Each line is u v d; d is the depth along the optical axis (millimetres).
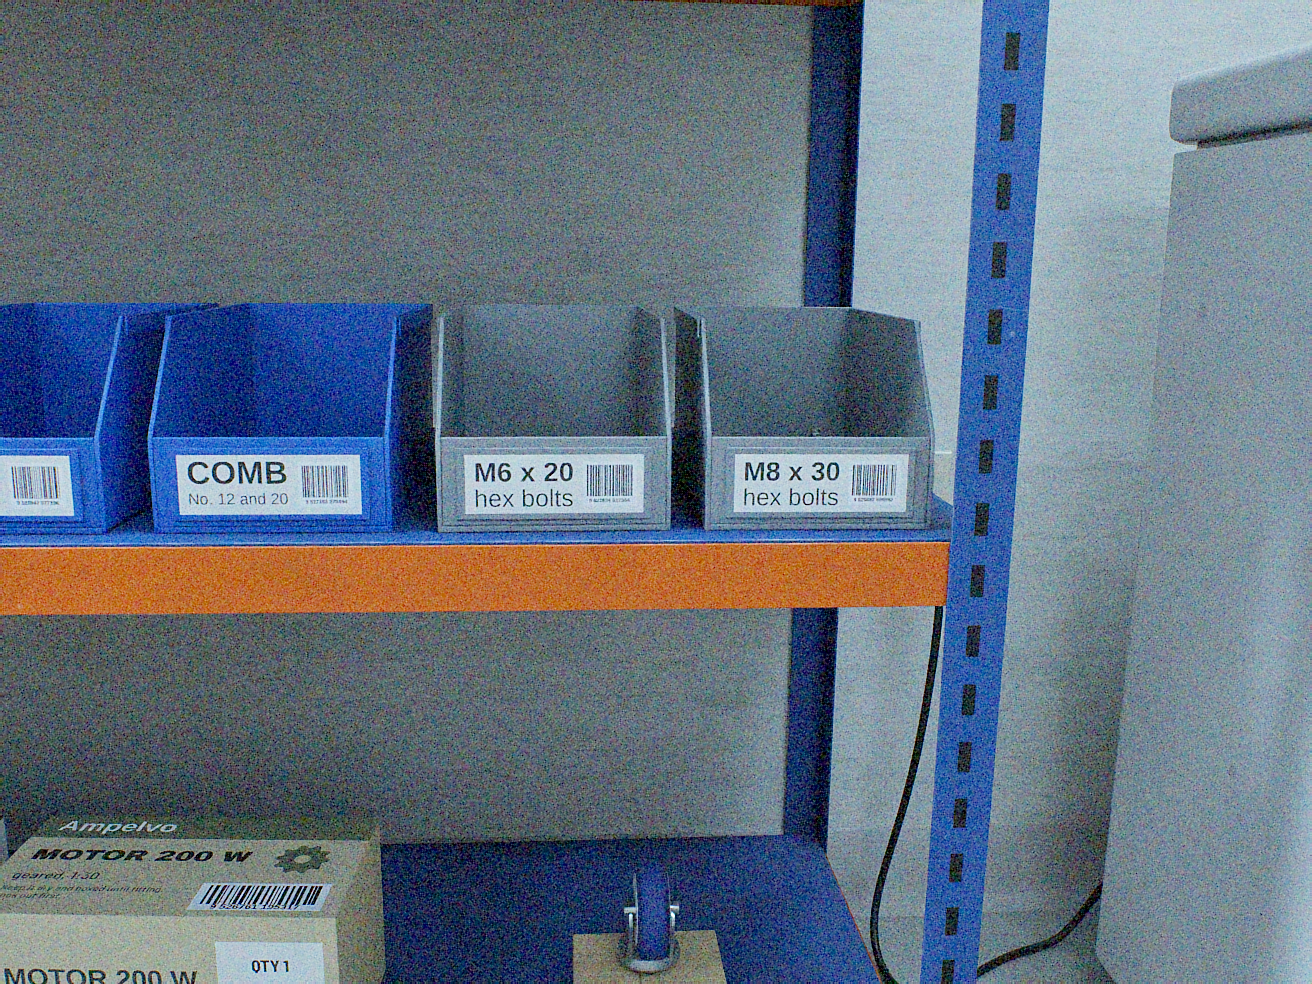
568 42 1065
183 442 681
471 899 1097
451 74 1063
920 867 1257
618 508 706
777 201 1108
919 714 1224
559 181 1089
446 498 697
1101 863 1273
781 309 923
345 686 1172
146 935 814
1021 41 643
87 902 826
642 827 1227
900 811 1151
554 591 689
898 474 714
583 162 1087
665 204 1101
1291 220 805
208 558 670
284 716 1174
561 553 685
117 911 815
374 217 1083
